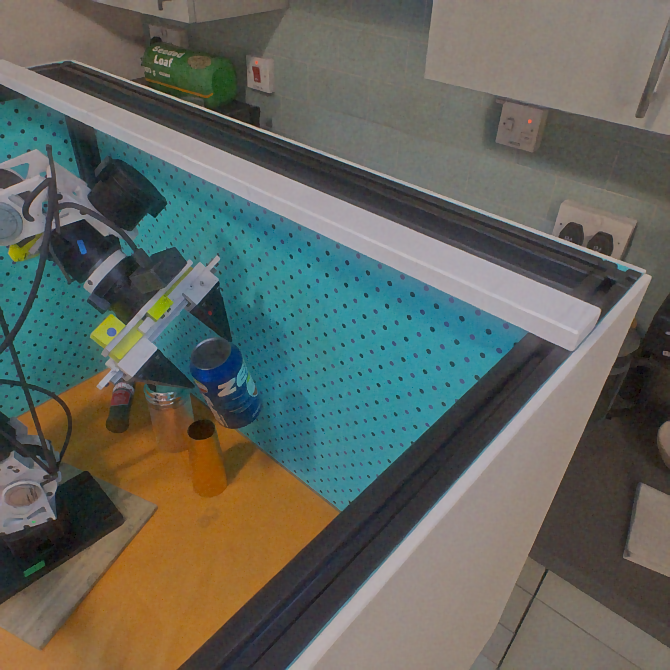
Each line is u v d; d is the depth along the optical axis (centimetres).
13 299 96.5
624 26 73.9
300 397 85.3
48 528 81.1
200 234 83.6
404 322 62.9
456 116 128.5
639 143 107.3
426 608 32.9
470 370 59.5
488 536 38.4
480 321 55.6
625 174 111.4
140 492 94.5
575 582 84.7
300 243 68.9
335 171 56.3
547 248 46.2
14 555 80.7
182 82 157.1
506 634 109.7
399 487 27.4
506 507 38.8
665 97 74.7
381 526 26.3
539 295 37.4
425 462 28.8
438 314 58.9
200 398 111.2
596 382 45.2
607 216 114.6
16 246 61.0
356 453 81.8
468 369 59.6
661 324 99.2
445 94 127.7
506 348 55.0
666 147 104.7
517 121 116.7
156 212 63.3
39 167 59.7
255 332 85.6
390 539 25.0
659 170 107.2
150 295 62.9
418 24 124.2
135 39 184.1
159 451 101.3
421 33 124.7
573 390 38.3
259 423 98.6
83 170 93.6
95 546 85.7
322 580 24.2
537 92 84.7
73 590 80.4
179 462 99.6
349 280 65.9
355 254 63.3
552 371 34.0
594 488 94.7
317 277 69.7
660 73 73.8
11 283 95.0
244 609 22.5
